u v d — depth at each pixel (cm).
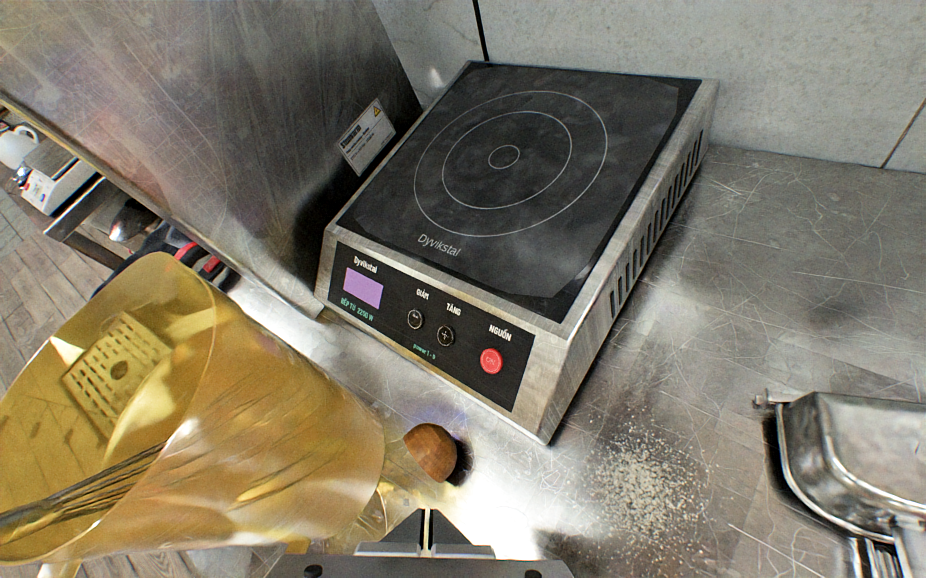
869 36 35.9
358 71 49.6
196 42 36.3
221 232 43.3
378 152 56.0
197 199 40.5
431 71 70.2
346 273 47.7
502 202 41.9
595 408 39.2
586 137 42.7
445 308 39.5
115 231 131.5
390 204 47.4
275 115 43.7
